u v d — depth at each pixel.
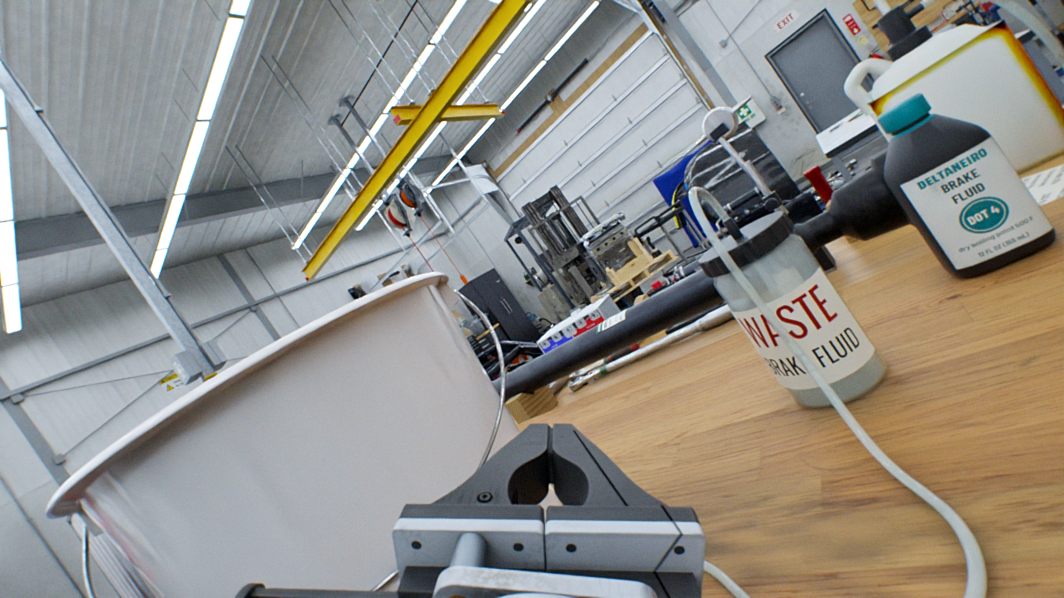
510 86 8.862
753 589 0.257
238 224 7.219
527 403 1.009
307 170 7.044
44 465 5.271
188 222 5.696
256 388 0.222
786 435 0.361
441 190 11.325
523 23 6.200
